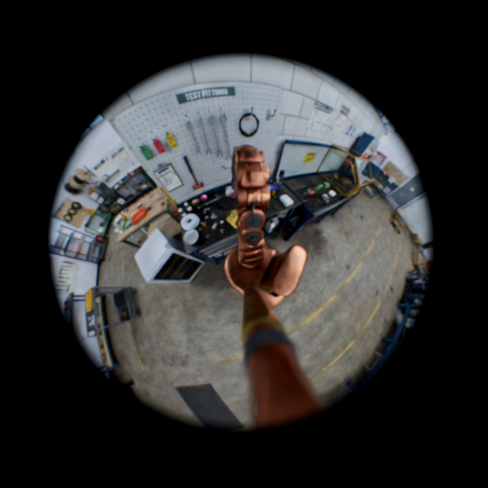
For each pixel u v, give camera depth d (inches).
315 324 42.56
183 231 31.74
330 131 24.24
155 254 30.70
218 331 45.50
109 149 40.33
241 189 9.28
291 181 43.92
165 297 53.57
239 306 51.41
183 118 12.18
